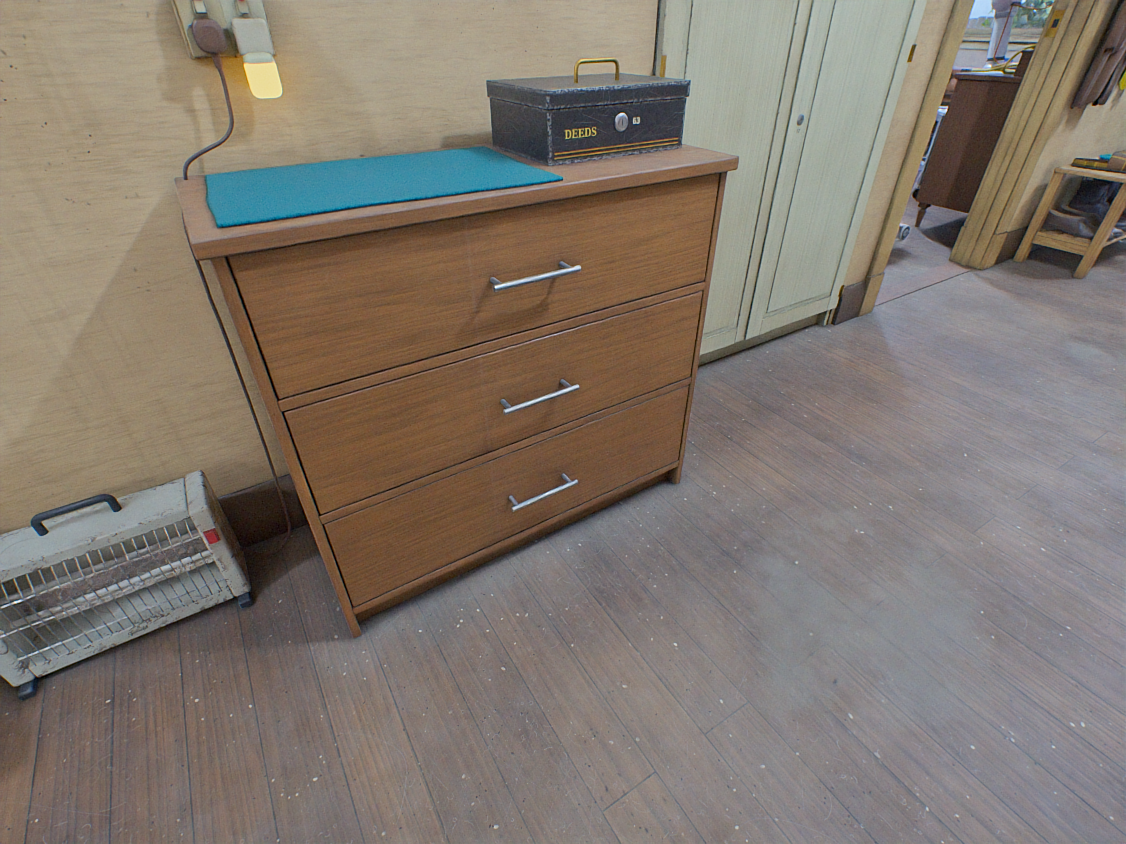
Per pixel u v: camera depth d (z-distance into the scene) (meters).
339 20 0.938
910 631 1.124
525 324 0.963
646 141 1.035
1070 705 1.001
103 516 1.028
